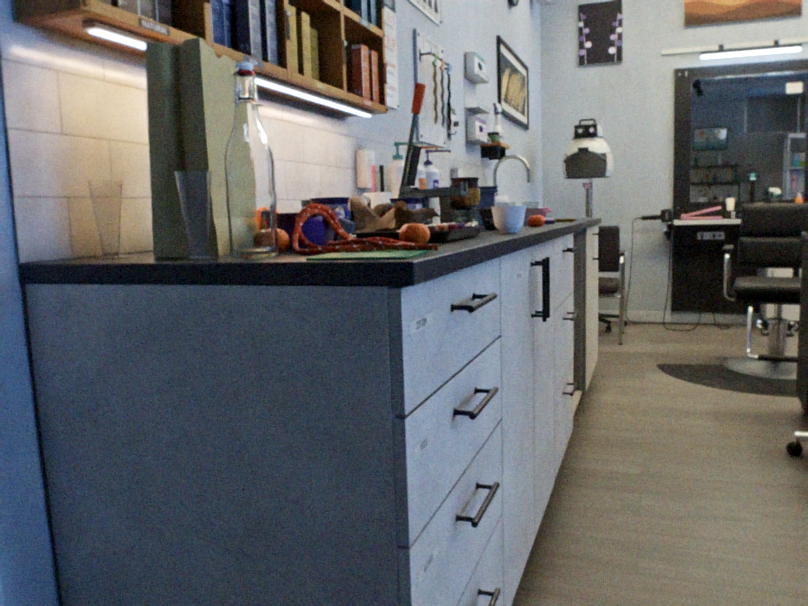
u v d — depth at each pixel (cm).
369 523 83.8
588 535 198.3
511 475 144.1
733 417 303.1
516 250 136.5
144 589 98.6
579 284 308.3
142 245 122.6
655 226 553.0
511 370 142.0
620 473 244.1
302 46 154.9
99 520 99.8
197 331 88.8
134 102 119.8
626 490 229.1
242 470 89.3
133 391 94.0
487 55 381.6
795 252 397.7
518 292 148.3
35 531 101.9
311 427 84.7
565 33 556.4
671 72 533.0
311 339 83.0
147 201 123.6
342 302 80.9
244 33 134.5
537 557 186.7
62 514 102.4
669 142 540.6
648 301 562.9
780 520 202.1
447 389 96.9
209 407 89.8
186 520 93.9
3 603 94.3
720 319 545.4
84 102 109.0
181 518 94.1
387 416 80.9
